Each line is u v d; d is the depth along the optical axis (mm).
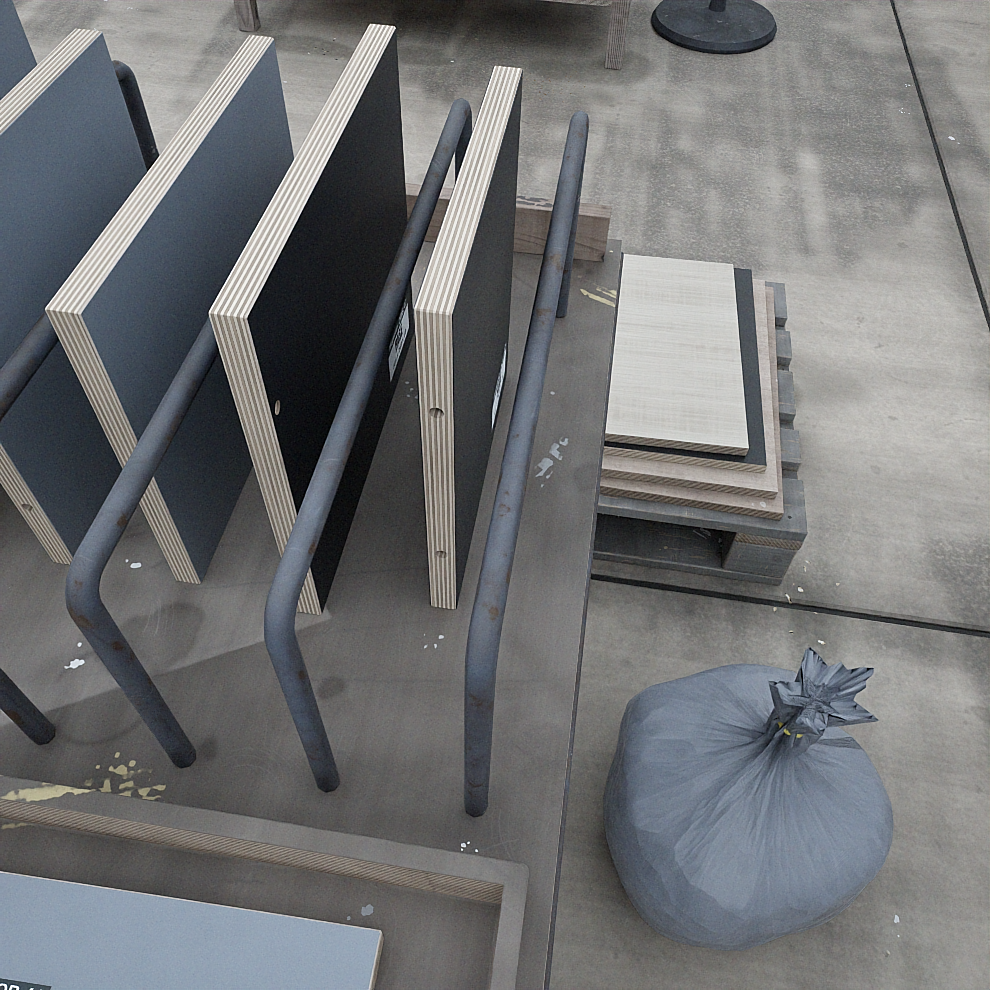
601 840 1121
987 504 1491
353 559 616
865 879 907
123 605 588
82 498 600
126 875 475
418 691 554
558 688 557
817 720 809
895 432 1593
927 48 2579
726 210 2030
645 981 1022
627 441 1287
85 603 377
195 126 520
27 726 506
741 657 1293
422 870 444
